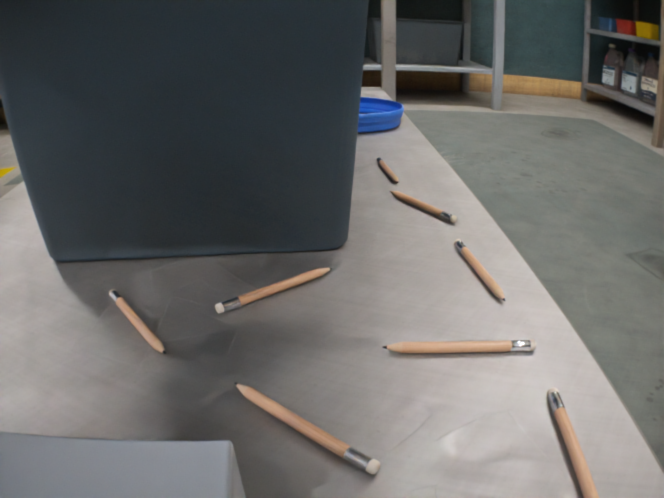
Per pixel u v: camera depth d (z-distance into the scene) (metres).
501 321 0.338
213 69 0.350
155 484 0.084
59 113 0.352
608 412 0.247
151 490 0.082
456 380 0.285
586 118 2.349
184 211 0.407
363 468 0.224
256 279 0.398
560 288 0.848
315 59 0.352
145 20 0.324
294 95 0.366
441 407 0.266
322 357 0.309
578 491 0.201
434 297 0.369
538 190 1.313
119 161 0.380
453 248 0.441
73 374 0.287
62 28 0.317
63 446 0.090
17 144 0.361
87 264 0.424
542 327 0.328
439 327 0.335
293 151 0.389
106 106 0.355
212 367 0.300
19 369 0.286
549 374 0.283
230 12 0.329
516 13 2.723
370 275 0.401
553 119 2.250
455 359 0.303
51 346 0.312
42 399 0.263
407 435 0.248
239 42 0.341
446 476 0.221
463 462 0.228
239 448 0.241
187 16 0.327
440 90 2.920
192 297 0.374
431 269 0.407
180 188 0.397
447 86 2.925
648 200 1.263
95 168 0.380
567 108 2.585
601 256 0.955
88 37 0.324
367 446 0.242
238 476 0.098
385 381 0.288
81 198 0.392
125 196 0.396
